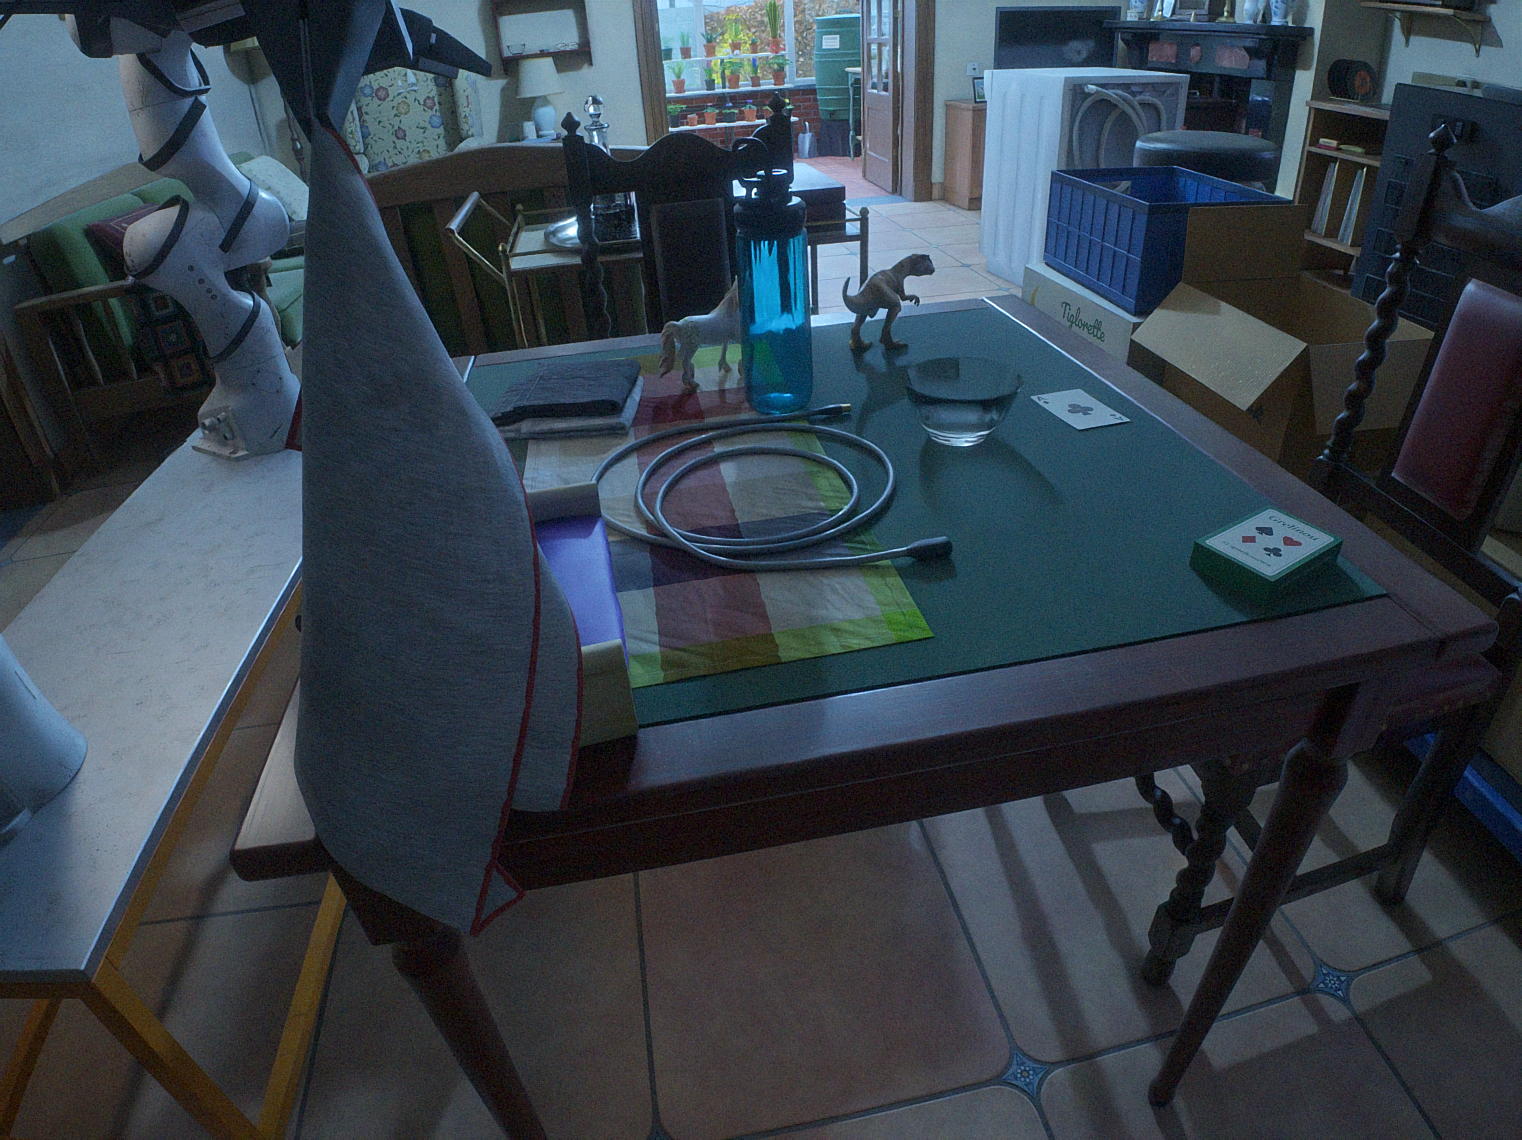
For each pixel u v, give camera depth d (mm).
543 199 1990
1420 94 1486
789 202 767
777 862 1285
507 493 393
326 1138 959
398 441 344
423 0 4512
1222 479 701
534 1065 1038
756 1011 1088
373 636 373
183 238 1133
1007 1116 953
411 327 339
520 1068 1035
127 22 946
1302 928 1117
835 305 3693
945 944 1152
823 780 469
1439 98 1449
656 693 518
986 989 1092
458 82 4456
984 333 1043
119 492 2568
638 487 734
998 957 1130
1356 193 3353
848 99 7293
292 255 3323
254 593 983
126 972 1150
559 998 1116
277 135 4725
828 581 607
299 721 412
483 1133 966
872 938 1168
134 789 719
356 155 4520
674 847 544
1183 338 1615
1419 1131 866
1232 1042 997
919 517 677
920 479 731
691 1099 995
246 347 1260
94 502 2521
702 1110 983
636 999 1111
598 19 4735
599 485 756
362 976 1150
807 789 470
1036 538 641
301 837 435
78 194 2700
